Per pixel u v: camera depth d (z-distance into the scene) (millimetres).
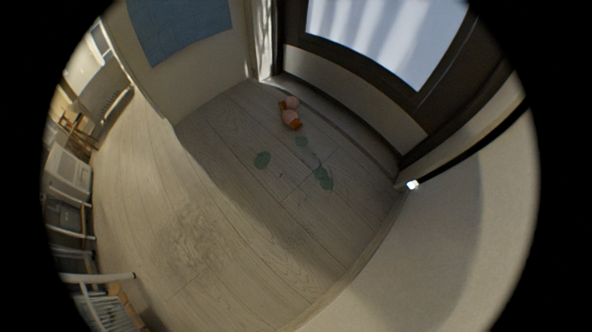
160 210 401
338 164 496
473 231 86
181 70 367
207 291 322
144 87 283
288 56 549
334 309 251
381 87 371
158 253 342
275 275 362
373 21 200
